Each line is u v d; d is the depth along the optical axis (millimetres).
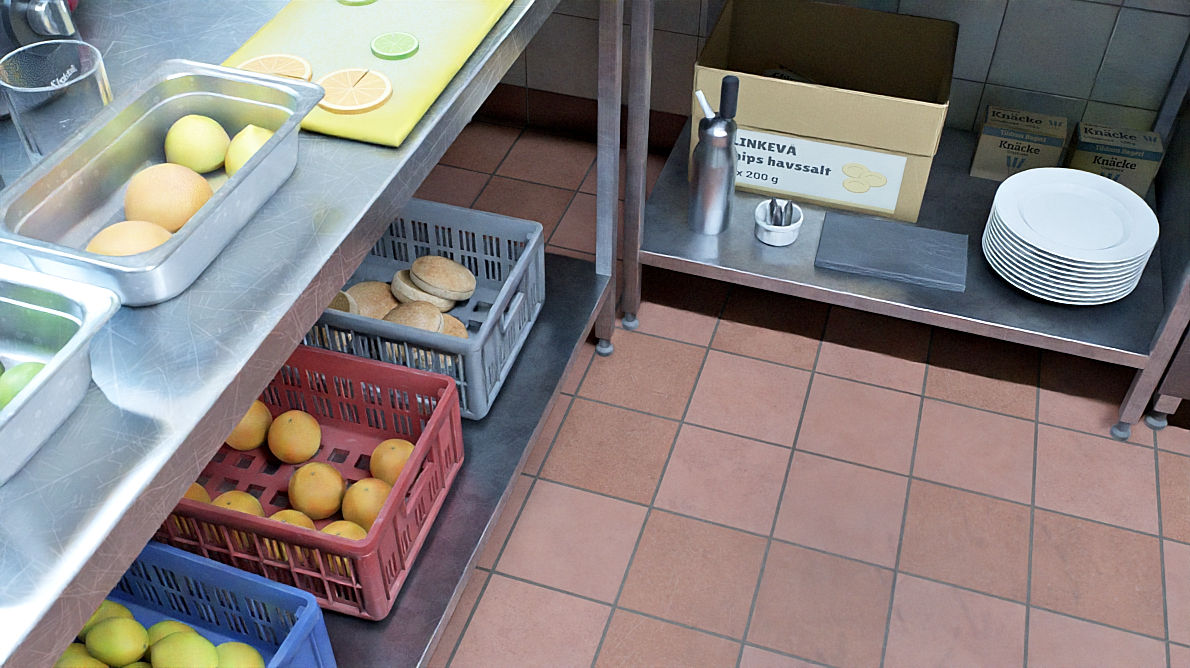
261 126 979
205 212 815
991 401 2021
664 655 1634
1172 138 2152
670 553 1767
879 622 1679
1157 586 1732
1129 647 1653
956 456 1923
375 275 1934
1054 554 1774
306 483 1501
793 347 2119
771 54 2290
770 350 2112
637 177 1907
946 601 1708
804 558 1763
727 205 2009
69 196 880
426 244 1884
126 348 802
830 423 1976
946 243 2008
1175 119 2190
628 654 1635
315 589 1435
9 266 767
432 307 1748
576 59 2524
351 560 1354
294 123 904
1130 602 1710
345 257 909
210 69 968
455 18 1150
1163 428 1972
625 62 2490
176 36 1140
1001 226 1920
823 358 2098
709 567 1749
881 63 2232
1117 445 1946
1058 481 1885
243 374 796
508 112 2679
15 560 667
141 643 1322
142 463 723
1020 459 1920
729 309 2197
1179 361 1815
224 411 782
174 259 808
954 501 1851
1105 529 1812
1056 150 2106
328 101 1018
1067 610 1698
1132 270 1868
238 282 857
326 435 1661
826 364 2086
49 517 691
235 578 1295
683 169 2202
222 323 823
